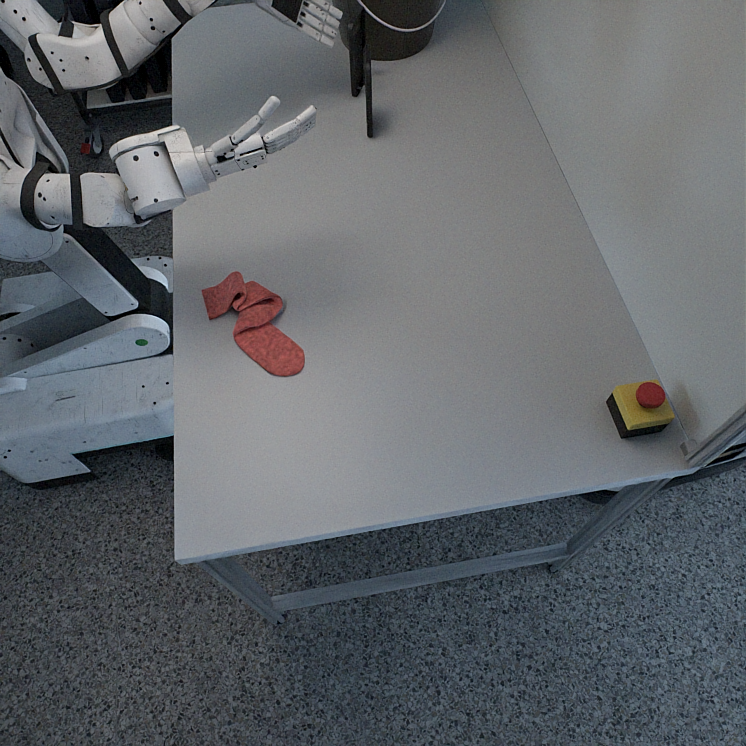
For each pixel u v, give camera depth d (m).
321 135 1.300
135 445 1.591
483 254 1.125
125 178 0.845
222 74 1.412
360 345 1.029
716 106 0.755
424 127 1.307
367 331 1.043
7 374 1.489
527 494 0.893
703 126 0.785
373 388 0.987
